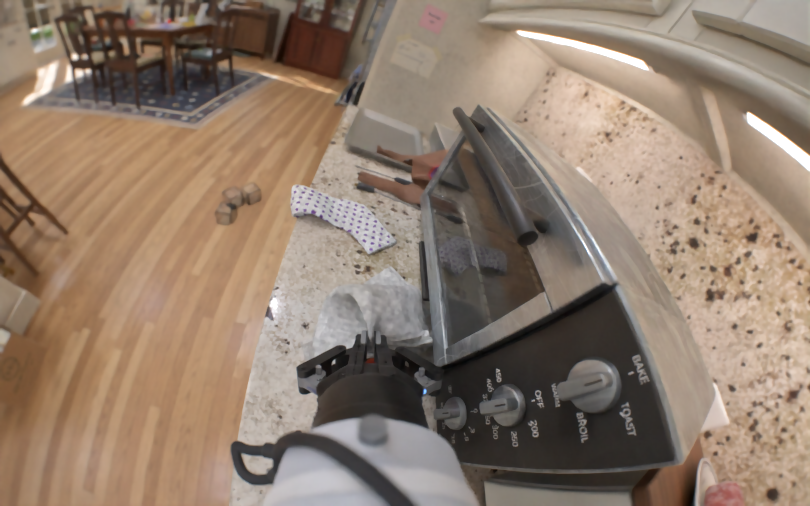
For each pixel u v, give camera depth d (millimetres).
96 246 845
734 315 174
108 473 431
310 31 2987
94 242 847
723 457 125
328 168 503
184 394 764
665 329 130
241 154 1701
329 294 303
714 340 197
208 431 731
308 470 68
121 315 779
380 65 679
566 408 128
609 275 128
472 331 359
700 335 221
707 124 163
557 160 309
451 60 658
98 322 701
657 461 65
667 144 298
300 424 227
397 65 680
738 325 166
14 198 588
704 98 134
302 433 77
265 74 2890
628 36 144
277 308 293
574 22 216
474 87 731
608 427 97
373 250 405
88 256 798
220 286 1099
